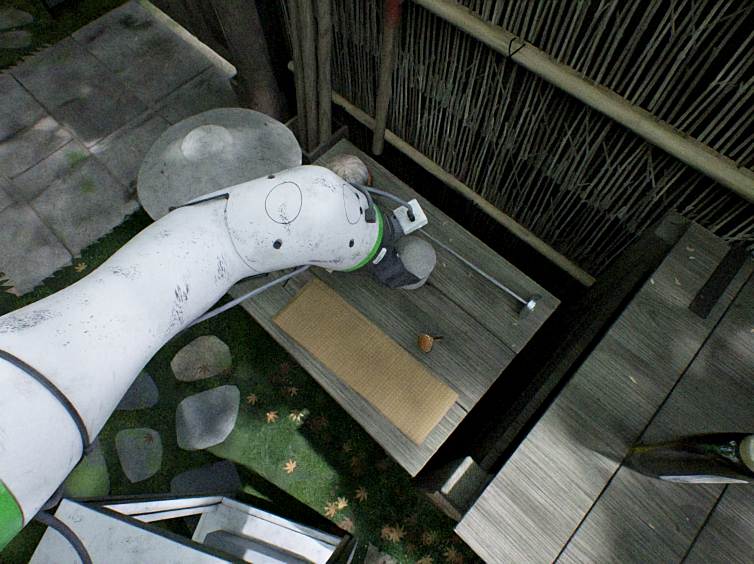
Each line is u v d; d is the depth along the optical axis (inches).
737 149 31.72
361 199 19.95
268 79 54.44
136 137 78.46
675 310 29.39
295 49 48.95
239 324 64.27
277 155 42.35
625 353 28.28
